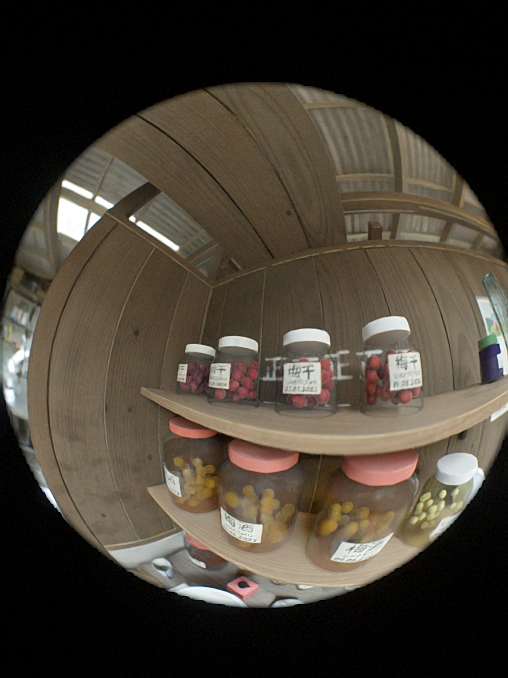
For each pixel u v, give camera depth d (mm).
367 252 356
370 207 418
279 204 309
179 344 513
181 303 527
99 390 232
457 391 109
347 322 347
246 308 531
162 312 451
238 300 565
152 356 409
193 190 245
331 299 385
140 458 282
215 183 235
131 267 327
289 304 449
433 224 332
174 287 495
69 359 157
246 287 566
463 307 138
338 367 328
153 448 338
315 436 111
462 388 108
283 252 502
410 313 258
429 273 225
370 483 95
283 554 81
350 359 321
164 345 454
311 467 282
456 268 145
